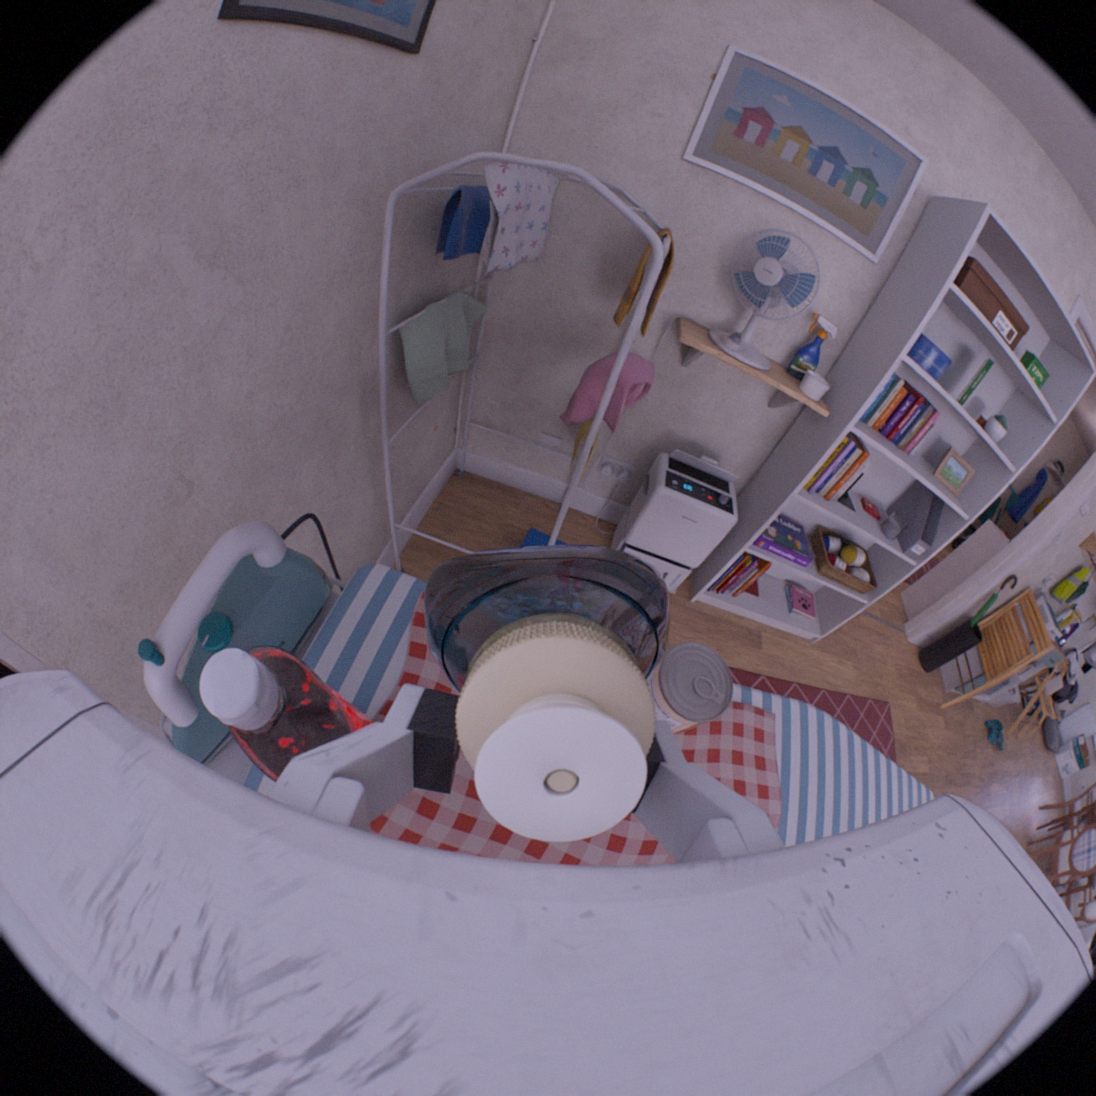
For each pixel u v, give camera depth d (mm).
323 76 182
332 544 917
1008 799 1243
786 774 383
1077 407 1347
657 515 1317
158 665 189
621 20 346
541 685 52
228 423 438
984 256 474
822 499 1161
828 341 964
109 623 278
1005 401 754
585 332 1187
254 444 517
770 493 1250
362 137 341
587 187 814
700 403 1280
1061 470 2016
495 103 545
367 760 55
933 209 464
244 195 244
